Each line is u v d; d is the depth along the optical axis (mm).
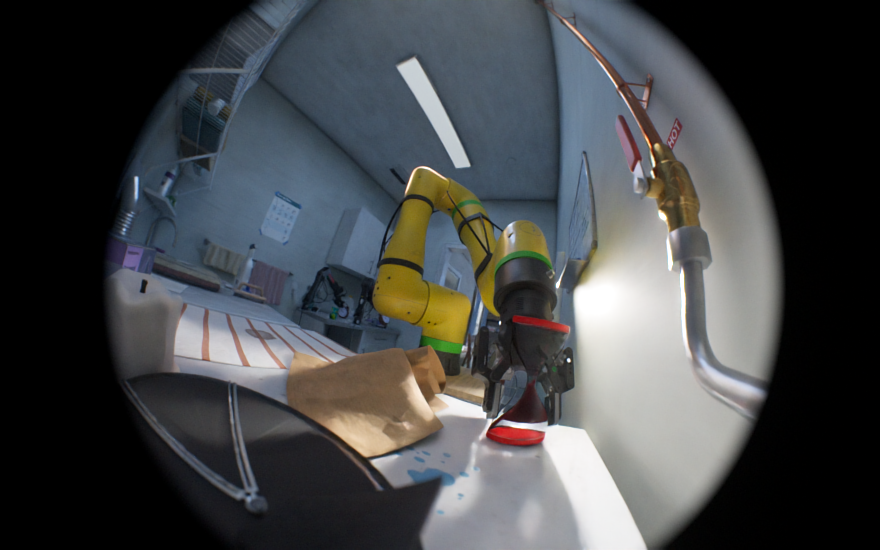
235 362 156
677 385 94
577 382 432
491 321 7202
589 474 109
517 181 2006
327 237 2053
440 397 291
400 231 562
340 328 2110
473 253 554
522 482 109
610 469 143
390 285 504
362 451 113
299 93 1152
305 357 259
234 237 1171
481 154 1769
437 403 253
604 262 369
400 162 2104
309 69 928
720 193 55
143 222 357
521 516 74
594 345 367
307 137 1545
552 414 188
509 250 326
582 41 164
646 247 186
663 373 119
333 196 2020
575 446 164
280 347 275
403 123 1548
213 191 920
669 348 119
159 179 370
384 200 2759
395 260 521
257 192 1273
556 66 736
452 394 426
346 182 2134
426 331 597
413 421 162
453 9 543
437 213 2752
